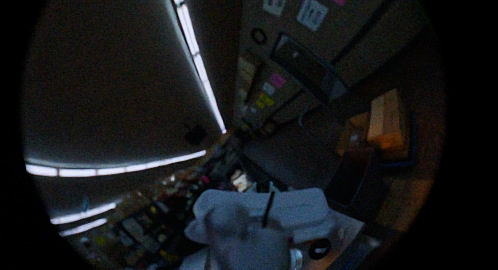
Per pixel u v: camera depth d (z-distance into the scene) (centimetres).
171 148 509.7
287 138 393.2
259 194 16.2
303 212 10.3
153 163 427.9
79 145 94.4
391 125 33.8
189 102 381.9
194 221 9.1
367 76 136.4
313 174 150.9
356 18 91.6
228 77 500.8
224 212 7.3
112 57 104.7
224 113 909.6
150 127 284.2
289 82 338.9
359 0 65.7
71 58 46.7
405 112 28.9
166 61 200.1
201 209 12.5
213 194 17.1
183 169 1191.4
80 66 64.3
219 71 402.5
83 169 105.9
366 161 48.7
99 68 94.0
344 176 59.3
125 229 145.8
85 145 109.1
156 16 121.4
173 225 68.4
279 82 373.9
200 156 1549.2
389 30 51.7
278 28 228.1
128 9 81.0
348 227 13.7
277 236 6.9
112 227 128.5
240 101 781.5
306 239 6.5
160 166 536.0
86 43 58.3
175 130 428.4
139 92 188.9
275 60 318.6
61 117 51.6
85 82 81.1
